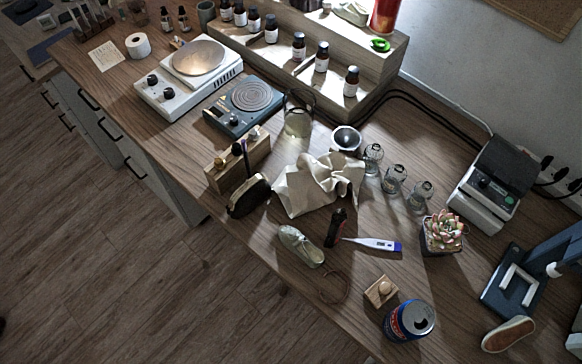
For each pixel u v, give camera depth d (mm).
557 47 602
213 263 1602
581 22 545
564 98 656
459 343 606
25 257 1594
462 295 651
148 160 1100
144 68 960
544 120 724
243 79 930
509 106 772
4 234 1653
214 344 1425
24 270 1561
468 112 866
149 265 1592
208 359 1394
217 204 751
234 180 764
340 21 848
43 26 1311
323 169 750
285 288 1414
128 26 1065
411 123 859
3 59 2355
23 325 1430
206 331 1452
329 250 701
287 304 1512
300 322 1474
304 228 725
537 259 610
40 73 1198
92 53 1002
